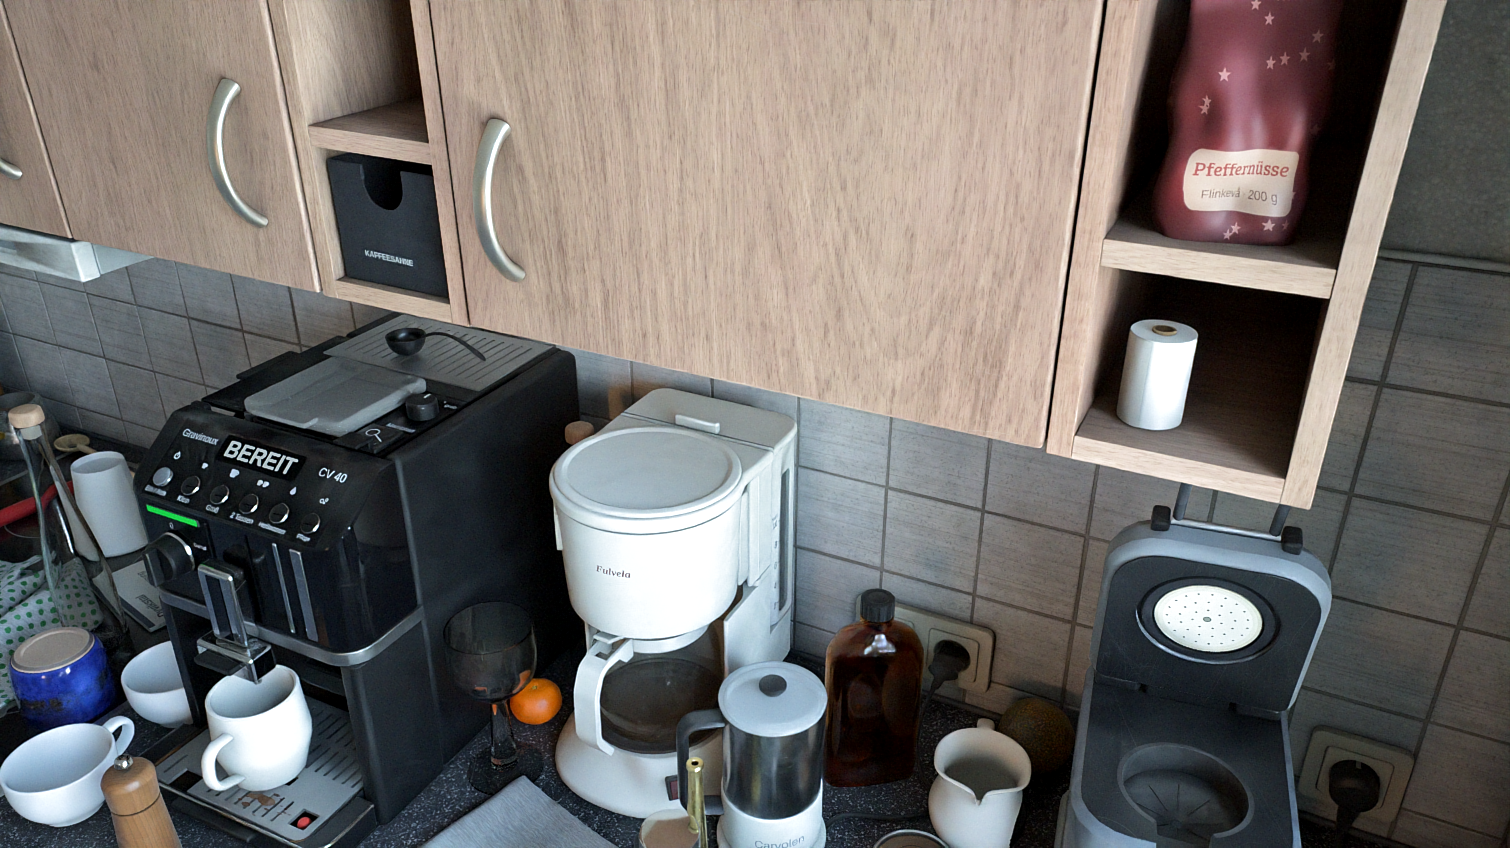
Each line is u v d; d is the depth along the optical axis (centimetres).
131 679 121.5
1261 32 61.3
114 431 178.2
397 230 90.0
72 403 180.1
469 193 83.8
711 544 102.2
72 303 169.3
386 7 93.5
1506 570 94.6
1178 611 83.2
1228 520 103.3
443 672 112.1
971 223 67.6
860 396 75.8
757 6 68.1
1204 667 85.8
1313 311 88.7
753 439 111.0
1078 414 70.3
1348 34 82.7
